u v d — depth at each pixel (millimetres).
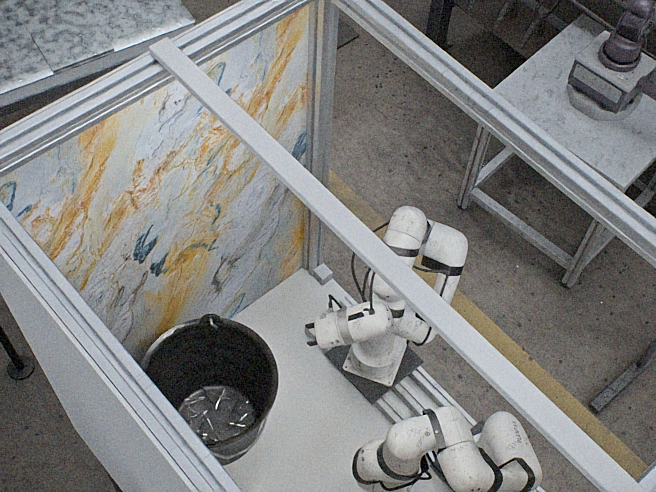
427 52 1488
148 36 2926
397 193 3610
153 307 2022
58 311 1190
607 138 2946
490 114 1412
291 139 1934
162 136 1616
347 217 1273
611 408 3150
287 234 2236
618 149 2922
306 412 2215
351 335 1855
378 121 3810
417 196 3607
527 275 3428
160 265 1917
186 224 1876
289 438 2177
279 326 2339
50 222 1566
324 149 1990
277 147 1335
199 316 2211
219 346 2109
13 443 2990
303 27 1686
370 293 1821
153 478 1346
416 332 2007
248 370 2135
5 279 1390
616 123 2982
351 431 2194
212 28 1486
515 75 3080
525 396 1137
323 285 2411
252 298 2353
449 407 1763
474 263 3447
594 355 3258
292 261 2367
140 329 2050
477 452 1722
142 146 1596
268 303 2374
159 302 2025
